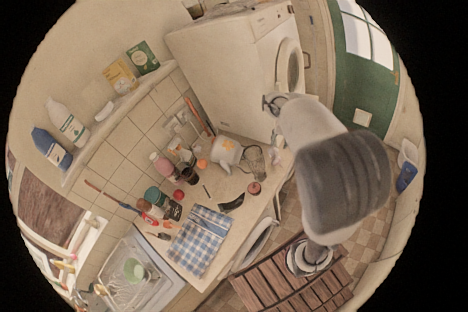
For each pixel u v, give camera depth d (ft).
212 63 2.059
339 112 5.357
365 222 3.522
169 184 3.306
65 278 2.043
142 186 3.067
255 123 2.652
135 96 1.918
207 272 2.102
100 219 2.708
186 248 2.416
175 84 2.879
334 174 0.411
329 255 1.090
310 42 3.940
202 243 2.385
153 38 2.207
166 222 2.768
